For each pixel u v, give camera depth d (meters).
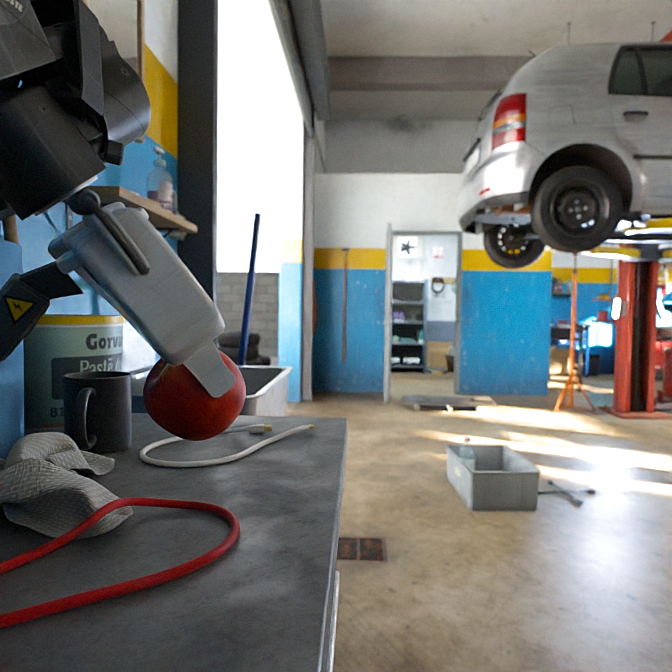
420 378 8.659
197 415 0.346
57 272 0.313
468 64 7.140
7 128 0.276
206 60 1.962
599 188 3.648
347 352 7.136
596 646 1.753
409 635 1.798
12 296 0.296
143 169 1.676
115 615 0.329
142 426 0.851
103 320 0.796
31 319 0.302
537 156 3.637
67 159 0.293
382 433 4.747
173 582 0.369
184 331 0.264
